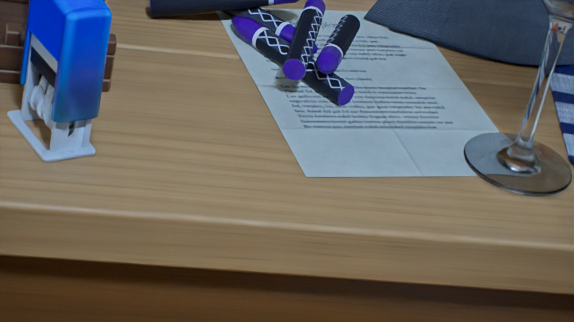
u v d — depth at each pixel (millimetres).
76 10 745
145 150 801
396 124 870
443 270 796
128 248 763
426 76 924
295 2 928
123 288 791
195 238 765
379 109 880
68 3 747
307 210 783
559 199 836
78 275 783
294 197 790
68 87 760
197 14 938
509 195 830
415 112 885
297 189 797
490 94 922
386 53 939
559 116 910
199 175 791
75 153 783
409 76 920
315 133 845
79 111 771
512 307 832
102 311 796
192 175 790
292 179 804
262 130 839
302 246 777
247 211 772
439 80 923
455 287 820
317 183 805
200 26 926
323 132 848
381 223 785
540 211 823
